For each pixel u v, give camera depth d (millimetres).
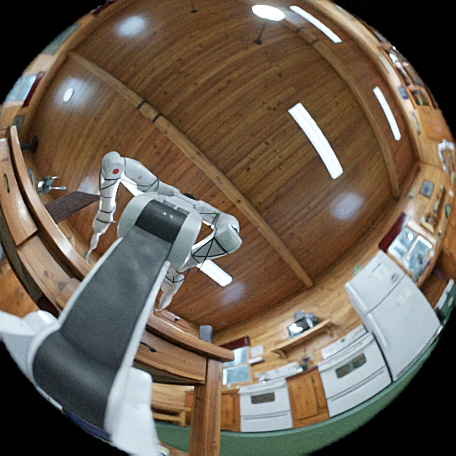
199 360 483
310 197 2124
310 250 2504
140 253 290
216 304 3073
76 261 356
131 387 86
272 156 1916
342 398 413
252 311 3190
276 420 618
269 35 1027
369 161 1784
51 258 302
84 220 2340
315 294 2526
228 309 3146
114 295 195
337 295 2118
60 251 321
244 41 1145
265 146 1866
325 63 1139
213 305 3090
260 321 3014
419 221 1147
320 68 1218
